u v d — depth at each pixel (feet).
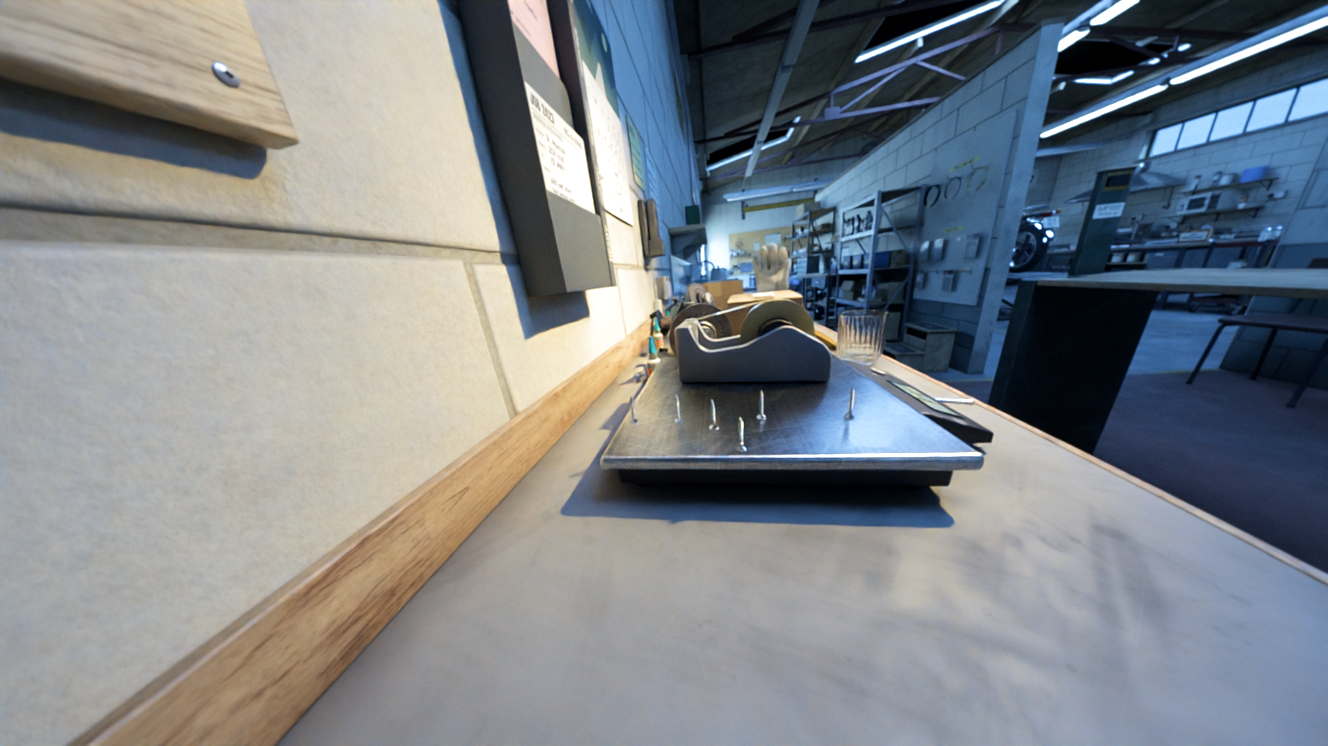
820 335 2.144
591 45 1.901
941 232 8.892
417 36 0.750
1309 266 5.487
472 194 0.913
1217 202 14.511
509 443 0.941
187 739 0.345
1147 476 4.176
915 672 0.424
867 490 0.775
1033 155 6.522
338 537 0.547
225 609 0.413
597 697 0.439
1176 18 11.699
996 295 7.558
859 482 0.746
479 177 0.944
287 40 0.507
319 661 0.471
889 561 0.587
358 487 0.583
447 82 0.837
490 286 0.970
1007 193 6.841
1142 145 17.796
